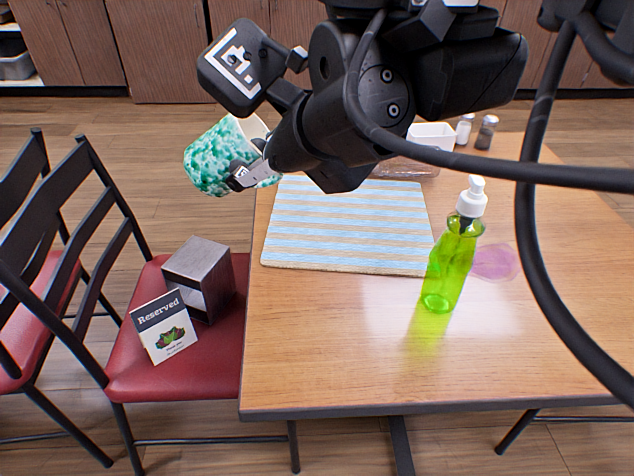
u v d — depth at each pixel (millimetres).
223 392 807
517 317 619
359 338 585
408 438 1195
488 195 869
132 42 2718
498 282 674
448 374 544
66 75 2932
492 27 196
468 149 1025
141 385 804
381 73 202
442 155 111
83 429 1201
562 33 127
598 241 759
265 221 789
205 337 884
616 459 1159
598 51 103
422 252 721
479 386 531
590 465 1146
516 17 2741
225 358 847
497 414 1254
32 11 2652
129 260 1748
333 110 209
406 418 1240
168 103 3035
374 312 622
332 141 230
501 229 782
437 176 925
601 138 2703
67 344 703
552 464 1146
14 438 981
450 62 186
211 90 274
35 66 3127
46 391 1289
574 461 1153
